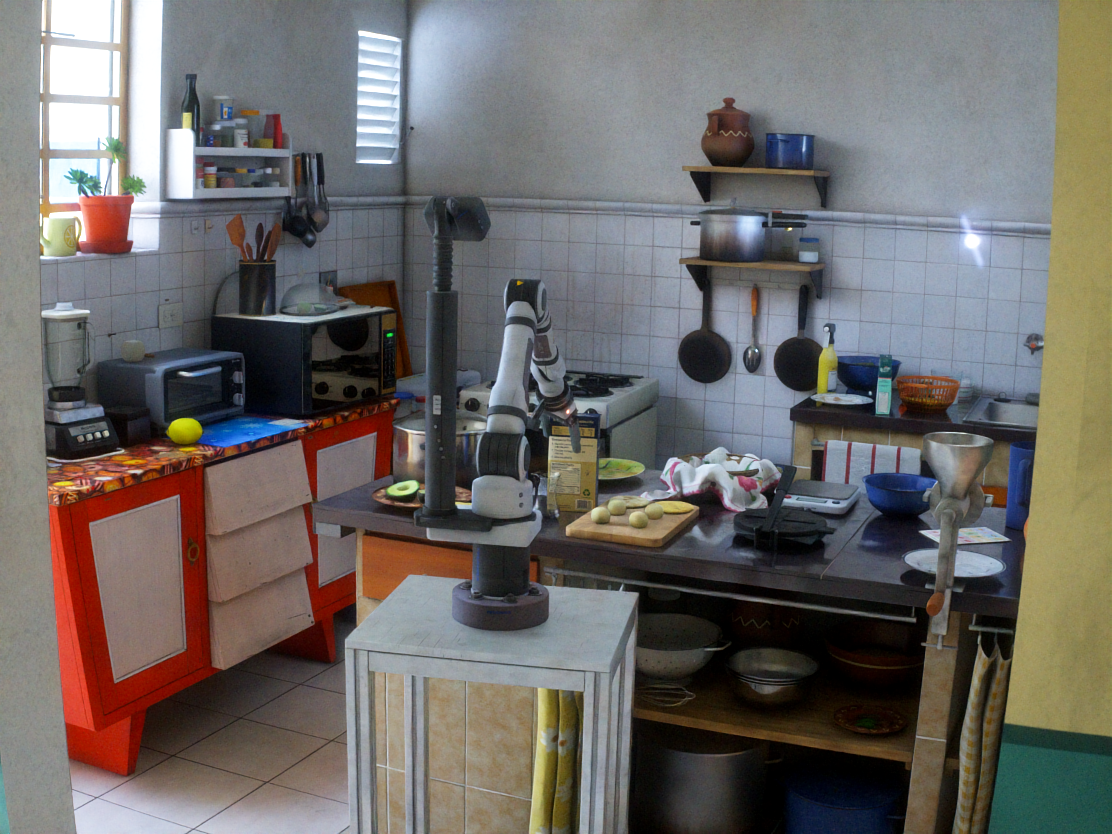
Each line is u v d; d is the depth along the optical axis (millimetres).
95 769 3405
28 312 1903
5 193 1834
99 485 3090
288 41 4447
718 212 4505
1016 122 4303
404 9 5123
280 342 3962
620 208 4890
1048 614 1263
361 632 2255
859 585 2432
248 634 3670
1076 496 1238
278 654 4348
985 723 2338
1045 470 1247
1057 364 1229
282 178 4371
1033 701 1280
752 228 4503
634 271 4923
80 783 3314
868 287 4584
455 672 2195
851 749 2554
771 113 4640
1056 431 1238
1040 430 1244
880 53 4454
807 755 3144
